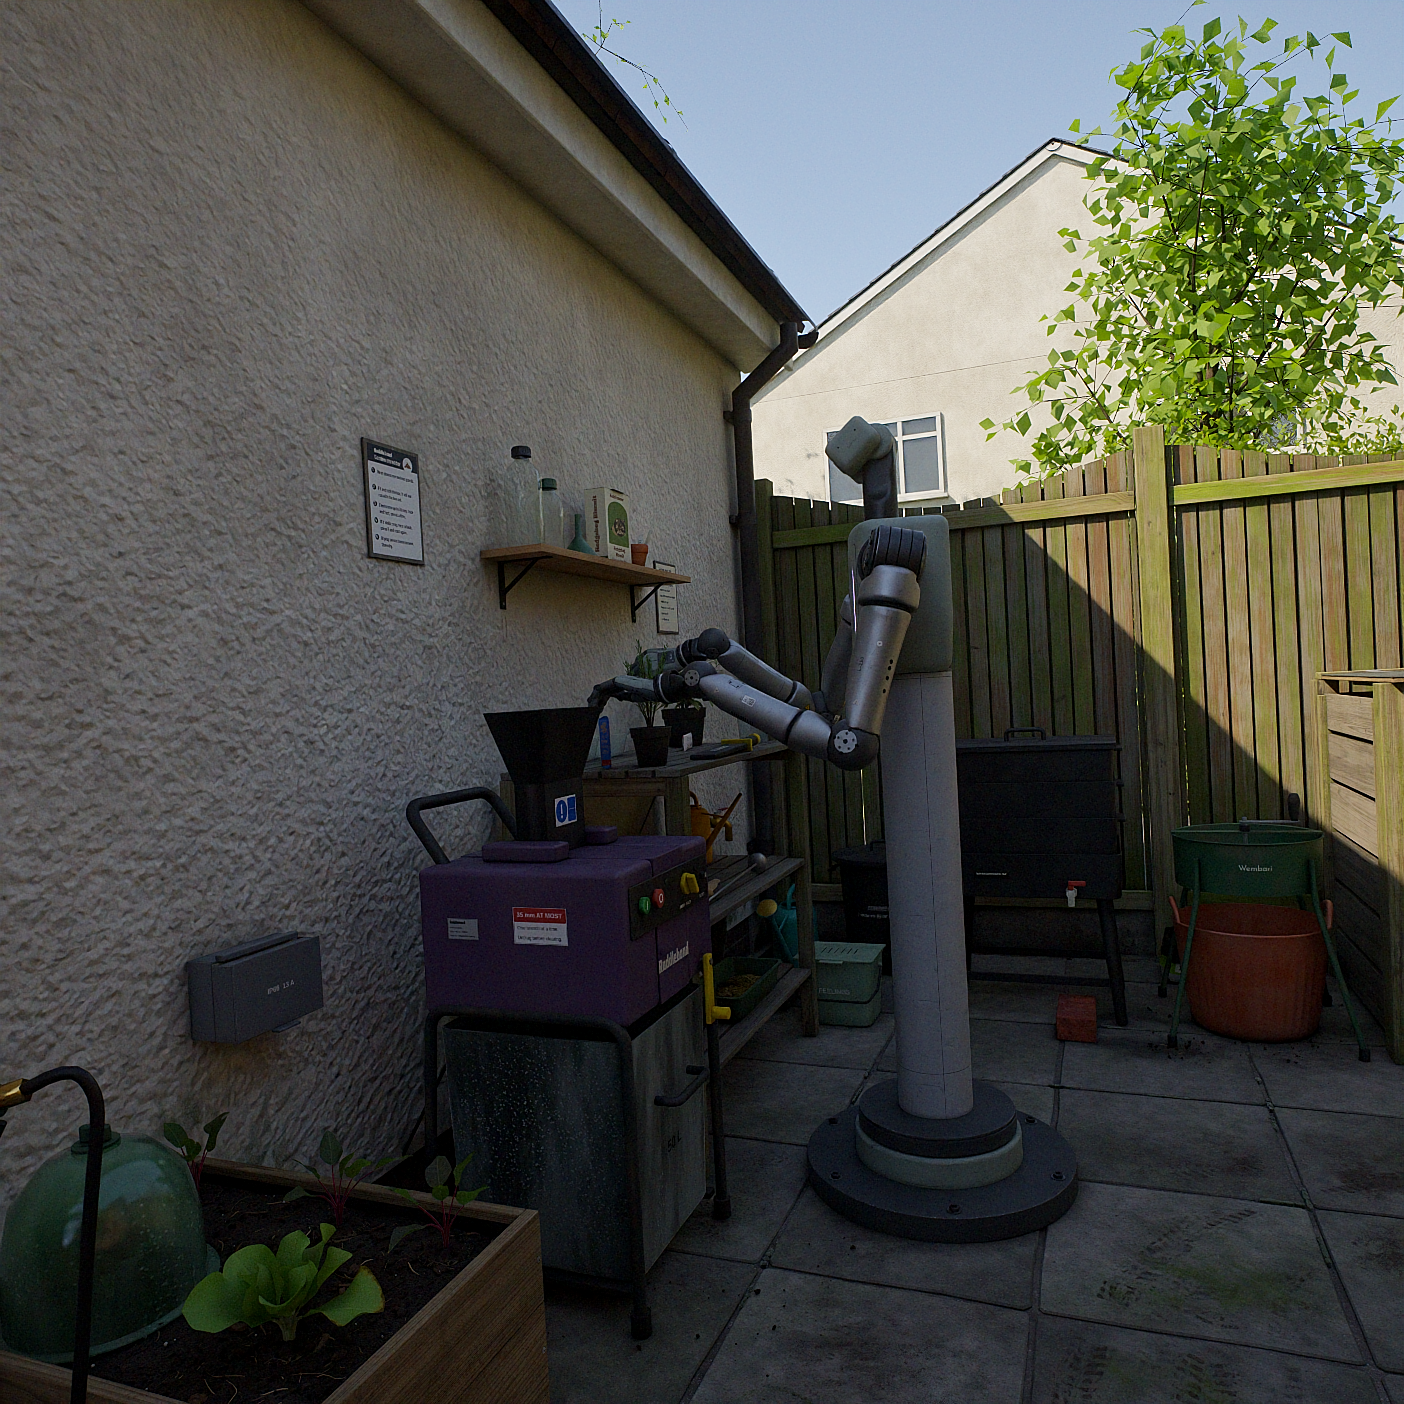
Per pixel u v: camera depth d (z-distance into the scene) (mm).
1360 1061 2501
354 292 1888
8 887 1246
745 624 3810
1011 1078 2515
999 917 3693
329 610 1790
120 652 1403
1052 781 2885
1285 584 3321
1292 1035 2632
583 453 2718
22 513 1283
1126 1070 2523
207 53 1591
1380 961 2657
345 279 1867
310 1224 1252
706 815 2862
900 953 2012
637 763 2298
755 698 1846
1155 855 3455
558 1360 1537
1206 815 3433
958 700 3723
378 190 1966
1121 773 3528
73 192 1368
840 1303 1640
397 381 1995
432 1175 1227
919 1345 1526
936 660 1932
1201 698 3425
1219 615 3396
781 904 3583
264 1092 1606
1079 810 2860
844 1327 1579
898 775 1990
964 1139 1903
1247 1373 1429
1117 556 3505
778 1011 3129
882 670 1760
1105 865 2829
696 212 2940
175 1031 1459
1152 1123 2225
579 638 2651
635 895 1607
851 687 1769
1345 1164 1997
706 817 2859
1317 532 3280
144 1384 977
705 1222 1913
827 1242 1819
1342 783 3139
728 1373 1487
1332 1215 1818
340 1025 1770
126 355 1432
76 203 1371
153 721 1447
